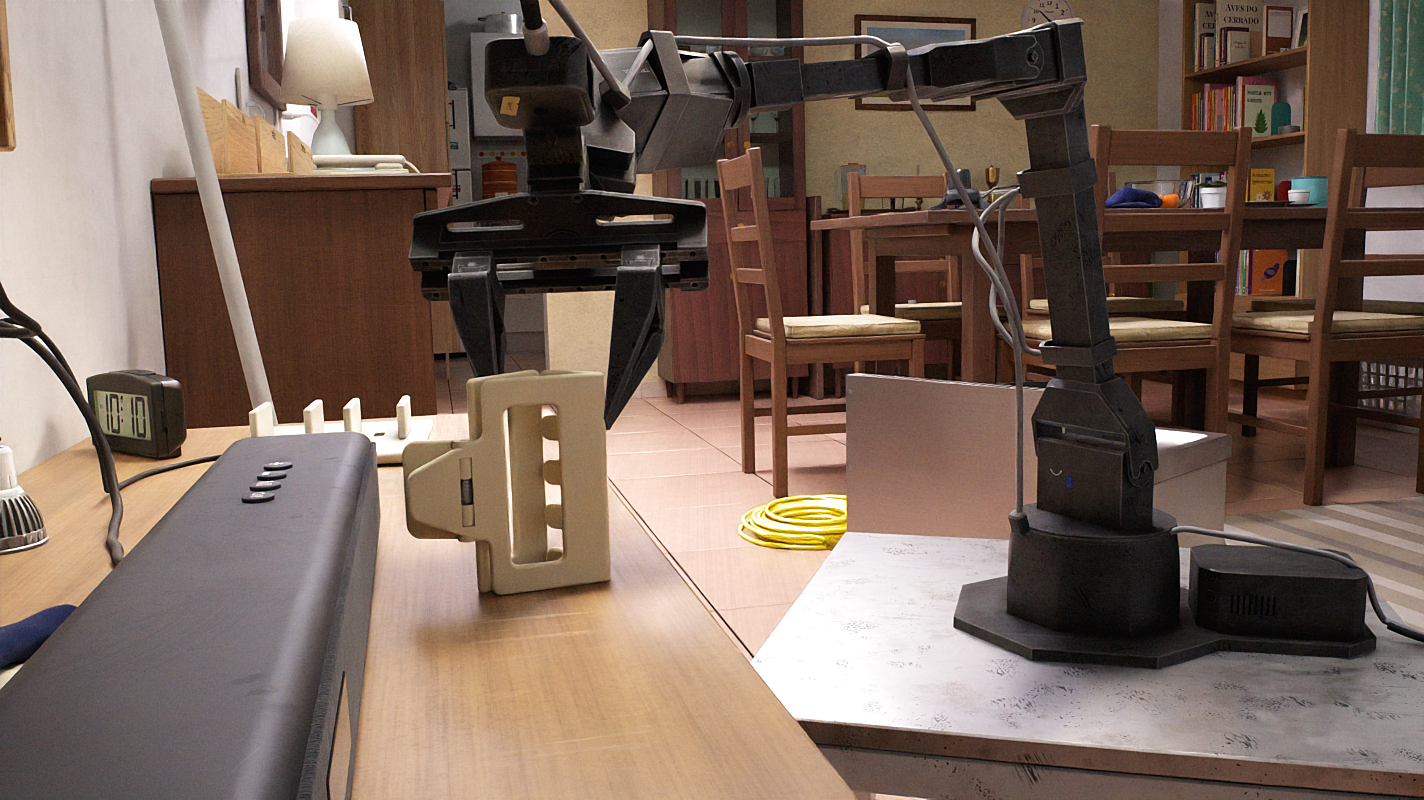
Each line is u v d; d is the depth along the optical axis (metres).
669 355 5.004
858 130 5.370
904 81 0.716
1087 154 0.796
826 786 0.327
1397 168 3.697
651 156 0.680
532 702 0.395
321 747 0.237
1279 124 4.670
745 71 0.669
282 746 0.226
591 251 0.566
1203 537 2.154
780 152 5.259
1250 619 0.803
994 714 0.703
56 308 0.974
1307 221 3.160
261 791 0.205
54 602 0.521
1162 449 2.131
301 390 1.406
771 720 0.375
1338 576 0.785
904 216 2.938
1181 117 5.105
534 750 0.356
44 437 0.927
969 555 1.068
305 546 0.378
